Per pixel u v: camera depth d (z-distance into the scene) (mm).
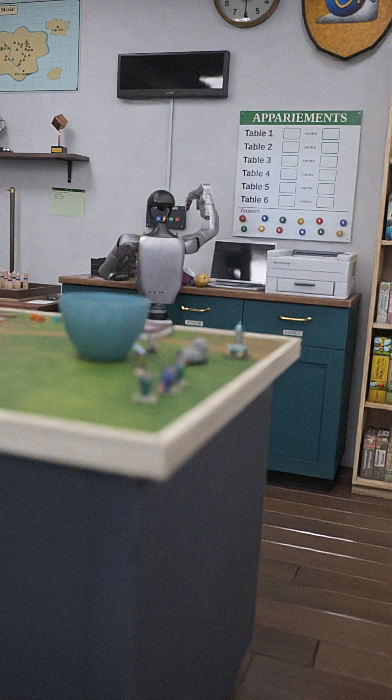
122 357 1342
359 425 3035
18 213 3884
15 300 3430
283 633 2002
